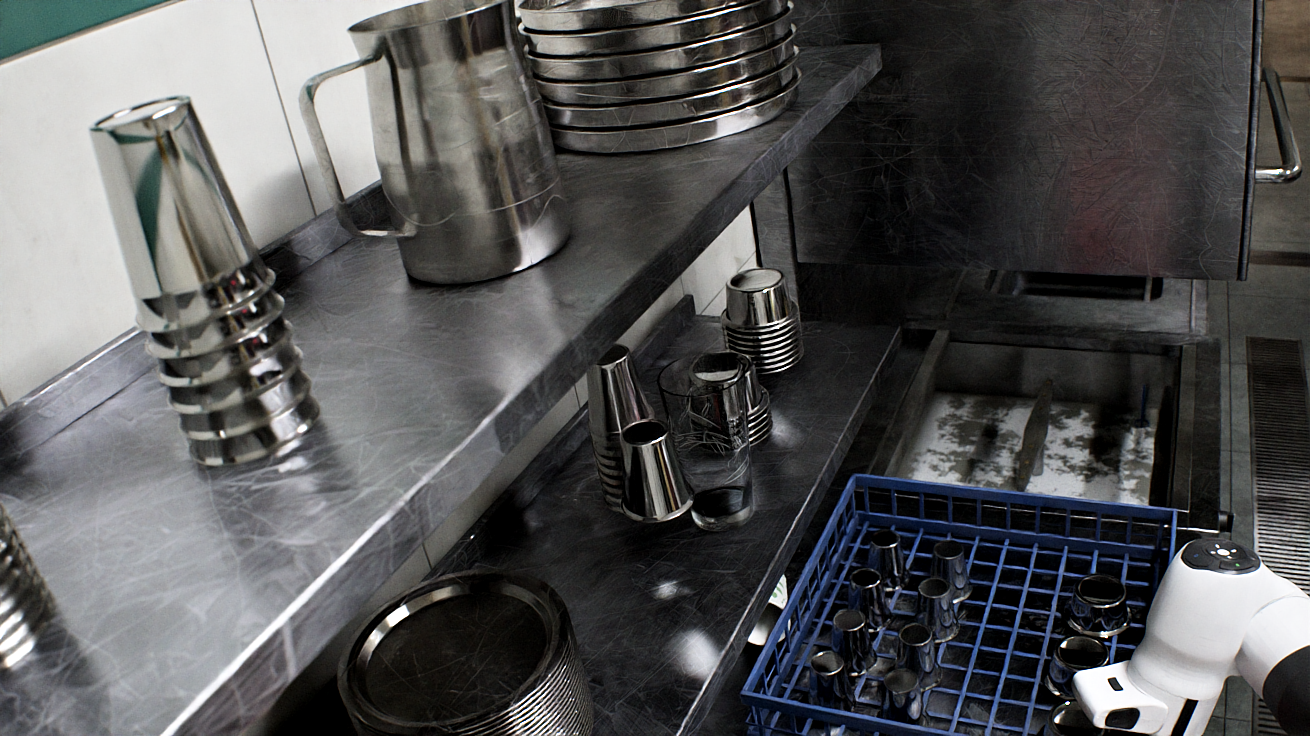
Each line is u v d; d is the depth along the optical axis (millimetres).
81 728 392
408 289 742
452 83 672
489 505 1089
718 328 1425
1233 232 1346
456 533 1042
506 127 696
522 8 1002
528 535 1082
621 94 917
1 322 605
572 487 1147
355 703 754
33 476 588
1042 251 1480
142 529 517
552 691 757
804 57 1168
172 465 572
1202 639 880
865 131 1508
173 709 395
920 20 1394
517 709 733
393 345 662
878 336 1331
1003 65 1375
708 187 826
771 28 933
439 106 676
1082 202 1420
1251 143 1280
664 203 810
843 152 1539
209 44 728
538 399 603
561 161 957
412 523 510
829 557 1687
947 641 1473
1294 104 5806
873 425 2057
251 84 767
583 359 644
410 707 757
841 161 1547
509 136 698
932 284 2488
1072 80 1345
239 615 442
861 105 1491
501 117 692
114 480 567
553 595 829
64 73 627
